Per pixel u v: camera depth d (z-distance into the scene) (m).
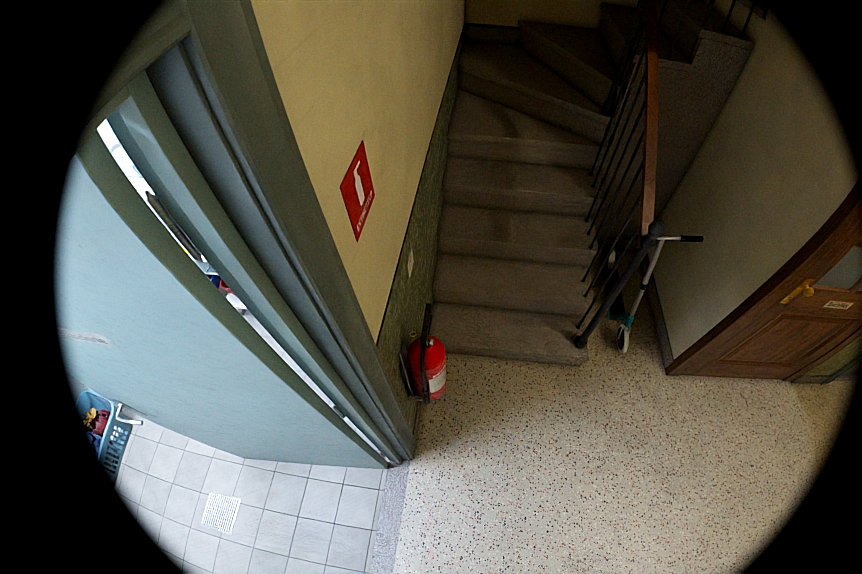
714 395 2.188
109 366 0.733
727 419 2.092
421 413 2.098
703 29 1.557
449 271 2.260
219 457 1.884
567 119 2.214
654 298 2.543
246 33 0.304
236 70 0.311
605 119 2.042
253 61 0.325
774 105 1.448
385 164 0.911
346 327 0.707
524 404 2.147
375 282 0.927
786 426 2.047
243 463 1.879
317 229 0.525
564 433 2.049
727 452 1.970
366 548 1.672
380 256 0.951
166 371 0.721
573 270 2.294
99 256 0.385
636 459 1.961
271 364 0.677
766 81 1.491
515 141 2.198
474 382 2.220
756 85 1.569
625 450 1.992
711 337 1.849
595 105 2.101
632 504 1.817
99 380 0.851
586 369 2.290
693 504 1.804
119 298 0.468
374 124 0.788
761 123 1.547
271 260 0.482
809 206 1.254
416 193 1.374
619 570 1.623
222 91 0.294
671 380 2.251
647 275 1.912
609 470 1.926
